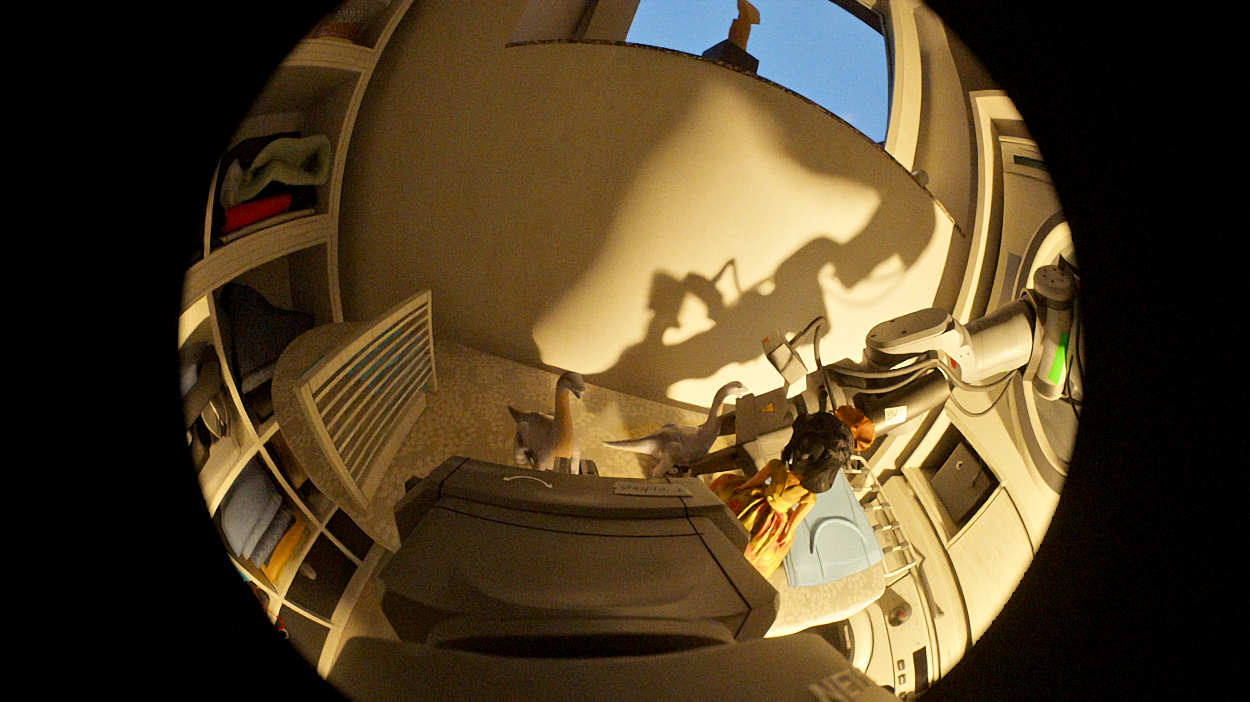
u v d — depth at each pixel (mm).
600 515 67
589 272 420
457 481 64
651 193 363
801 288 394
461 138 331
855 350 425
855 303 390
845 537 231
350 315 506
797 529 244
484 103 304
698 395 493
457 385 364
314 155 208
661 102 300
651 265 407
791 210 347
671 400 503
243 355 141
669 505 74
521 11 207
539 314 457
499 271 430
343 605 250
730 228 372
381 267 442
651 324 446
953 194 277
